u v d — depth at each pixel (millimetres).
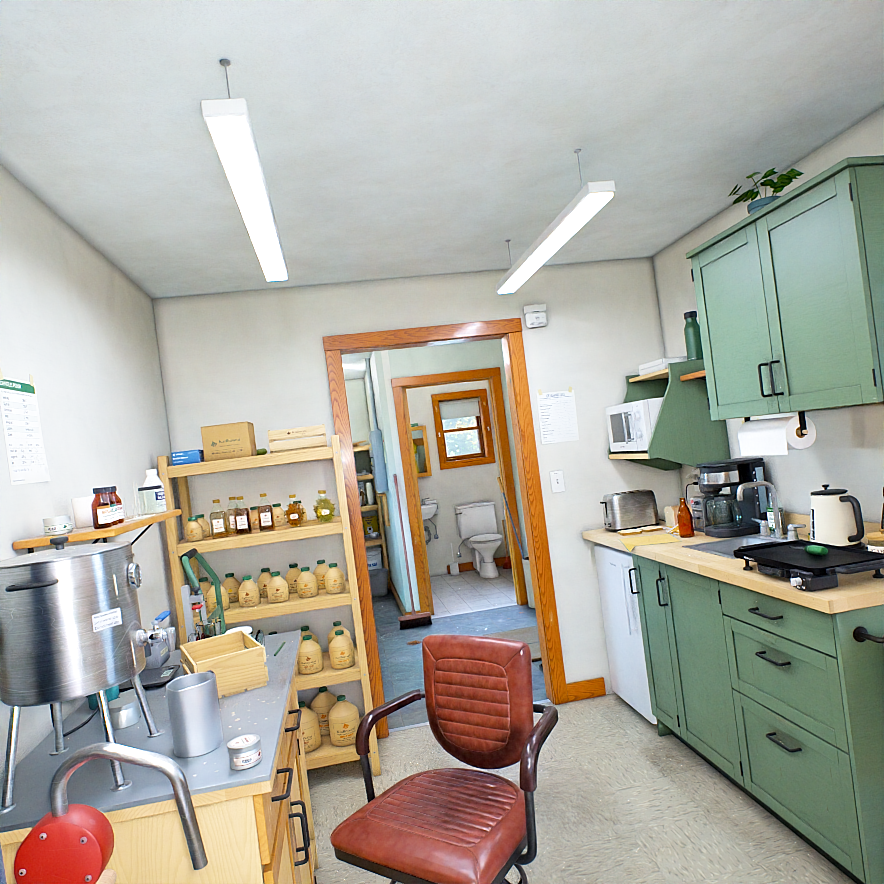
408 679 4280
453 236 2929
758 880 2053
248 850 1303
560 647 3586
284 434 3034
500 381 5829
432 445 7713
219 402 3356
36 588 1305
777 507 2689
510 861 1659
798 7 1560
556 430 3624
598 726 3257
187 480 3291
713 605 2436
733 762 2435
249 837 1304
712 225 3142
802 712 2022
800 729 2033
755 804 2450
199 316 3350
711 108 2018
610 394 3677
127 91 1558
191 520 2989
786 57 1777
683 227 3235
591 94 1843
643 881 2113
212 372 3354
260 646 1846
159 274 2942
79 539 1640
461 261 3340
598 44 1608
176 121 1714
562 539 3617
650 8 1494
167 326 3325
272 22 1382
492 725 1953
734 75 1838
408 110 1805
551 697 3609
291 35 1431
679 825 2381
